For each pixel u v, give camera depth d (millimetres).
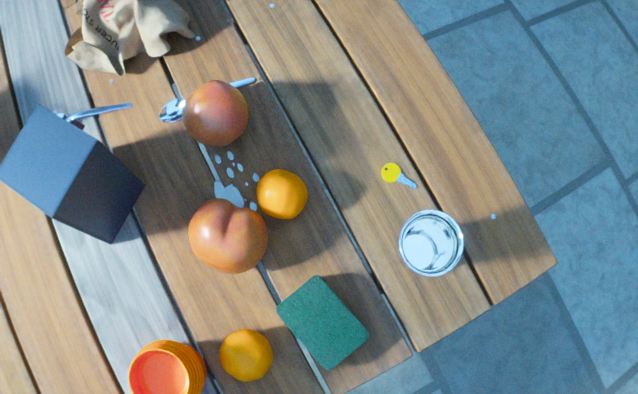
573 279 1348
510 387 1266
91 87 663
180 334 585
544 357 1288
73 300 588
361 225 626
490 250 623
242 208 572
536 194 1410
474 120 667
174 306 600
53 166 456
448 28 1542
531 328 1310
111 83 665
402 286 608
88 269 600
